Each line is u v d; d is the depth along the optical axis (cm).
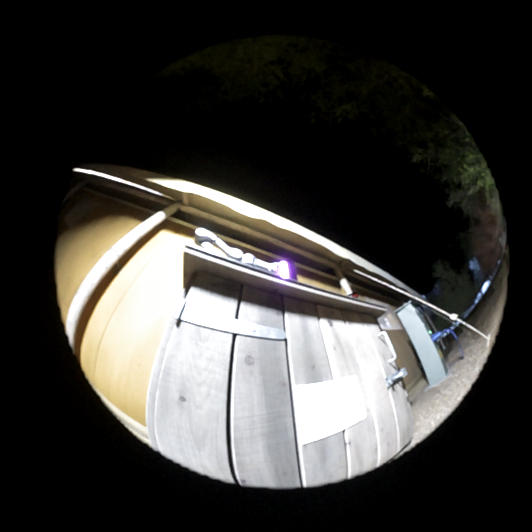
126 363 36.7
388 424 15.7
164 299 81.7
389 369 34.1
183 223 142.9
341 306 49.3
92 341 24.3
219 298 30.8
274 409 17.2
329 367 28.7
